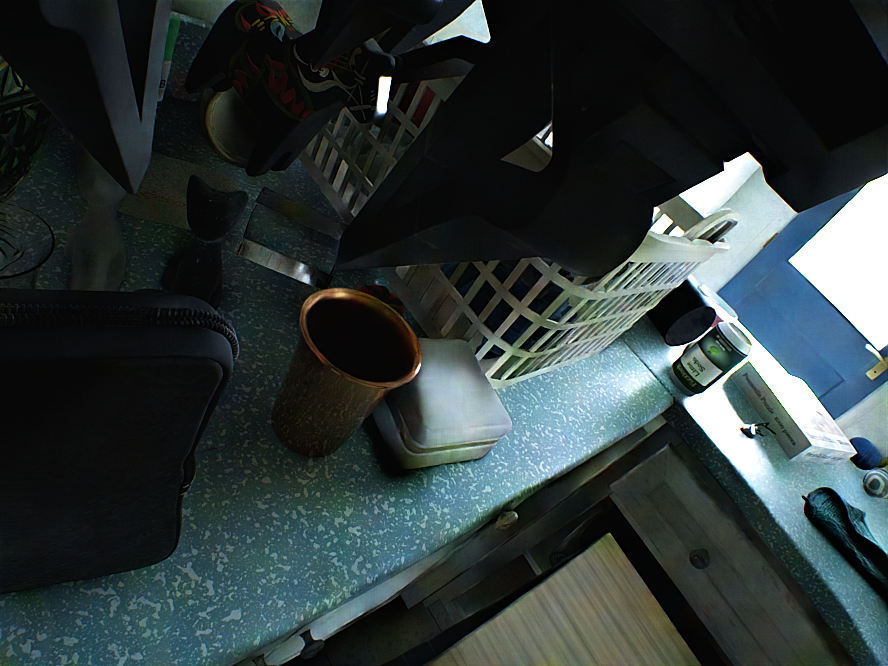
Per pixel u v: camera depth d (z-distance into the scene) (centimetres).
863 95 5.8
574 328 47.5
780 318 217.6
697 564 69.5
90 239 30.0
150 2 7.5
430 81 44.4
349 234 12.6
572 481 78.6
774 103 5.6
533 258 39.8
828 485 84.0
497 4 19.6
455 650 40.8
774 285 217.2
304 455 33.5
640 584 57.7
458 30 71.6
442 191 9.3
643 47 5.5
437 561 91.0
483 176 8.3
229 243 44.7
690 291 83.1
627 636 51.1
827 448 82.4
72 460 14.2
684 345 91.5
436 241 9.7
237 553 27.0
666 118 6.0
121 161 8.8
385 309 33.3
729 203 226.2
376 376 34.9
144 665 20.9
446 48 20.9
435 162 10.6
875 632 57.4
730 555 68.7
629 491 79.5
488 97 9.6
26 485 13.9
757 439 79.5
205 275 33.2
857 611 58.5
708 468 70.0
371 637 112.5
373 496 34.3
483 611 73.2
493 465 42.7
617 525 102.0
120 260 33.2
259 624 25.0
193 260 32.7
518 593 68.1
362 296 32.8
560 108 7.2
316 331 33.0
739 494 67.1
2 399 11.2
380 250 10.8
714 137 6.2
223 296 39.9
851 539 70.4
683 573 73.9
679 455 74.3
